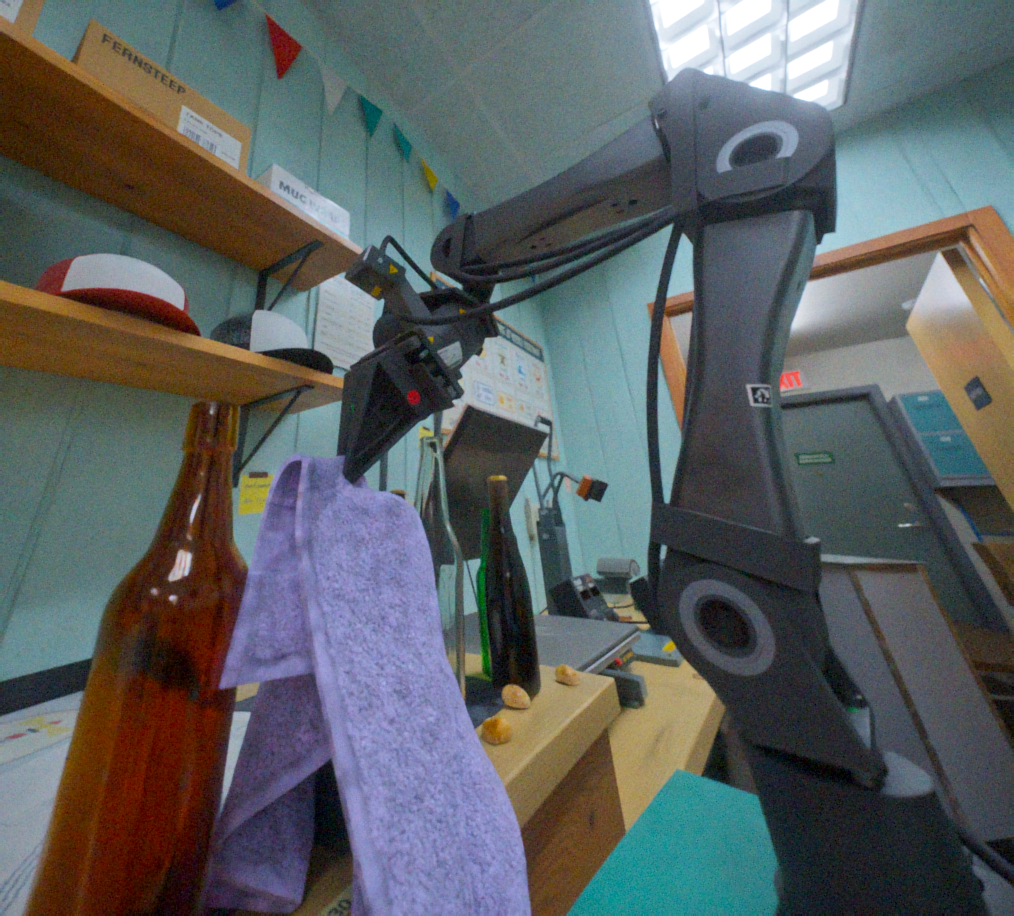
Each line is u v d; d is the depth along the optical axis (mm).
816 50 1932
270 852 267
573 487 2371
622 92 1893
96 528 724
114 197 844
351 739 236
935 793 202
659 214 297
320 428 1114
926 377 3940
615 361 2433
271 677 251
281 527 285
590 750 501
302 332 890
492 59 1728
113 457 762
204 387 825
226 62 1196
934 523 3730
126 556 744
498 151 2128
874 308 3505
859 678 1945
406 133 1913
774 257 263
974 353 1995
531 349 2414
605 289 2593
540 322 2712
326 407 1146
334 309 1253
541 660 714
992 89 1928
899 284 3166
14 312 538
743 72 1915
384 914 208
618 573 1278
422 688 275
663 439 2188
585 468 2362
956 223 1842
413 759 250
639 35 1691
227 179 804
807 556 222
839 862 195
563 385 2570
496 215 416
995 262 1763
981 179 1858
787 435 4416
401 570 307
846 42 1810
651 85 1876
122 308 628
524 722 457
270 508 282
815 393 4274
